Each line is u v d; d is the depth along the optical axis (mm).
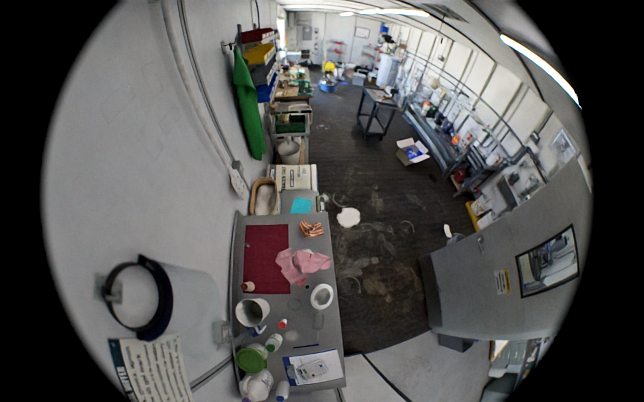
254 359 492
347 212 2061
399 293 1526
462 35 902
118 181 191
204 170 635
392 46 3902
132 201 241
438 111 2643
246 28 822
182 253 436
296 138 2314
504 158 1340
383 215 2058
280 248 955
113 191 175
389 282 1601
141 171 274
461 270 1021
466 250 1004
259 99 1227
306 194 1566
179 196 457
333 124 3061
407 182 2381
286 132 1608
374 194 2226
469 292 856
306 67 2720
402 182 2374
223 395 266
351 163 2513
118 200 191
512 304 374
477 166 1703
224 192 844
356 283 1602
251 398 294
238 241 930
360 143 2792
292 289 832
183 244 452
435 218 2055
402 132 3129
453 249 1171
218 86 671
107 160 150
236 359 472
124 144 200
